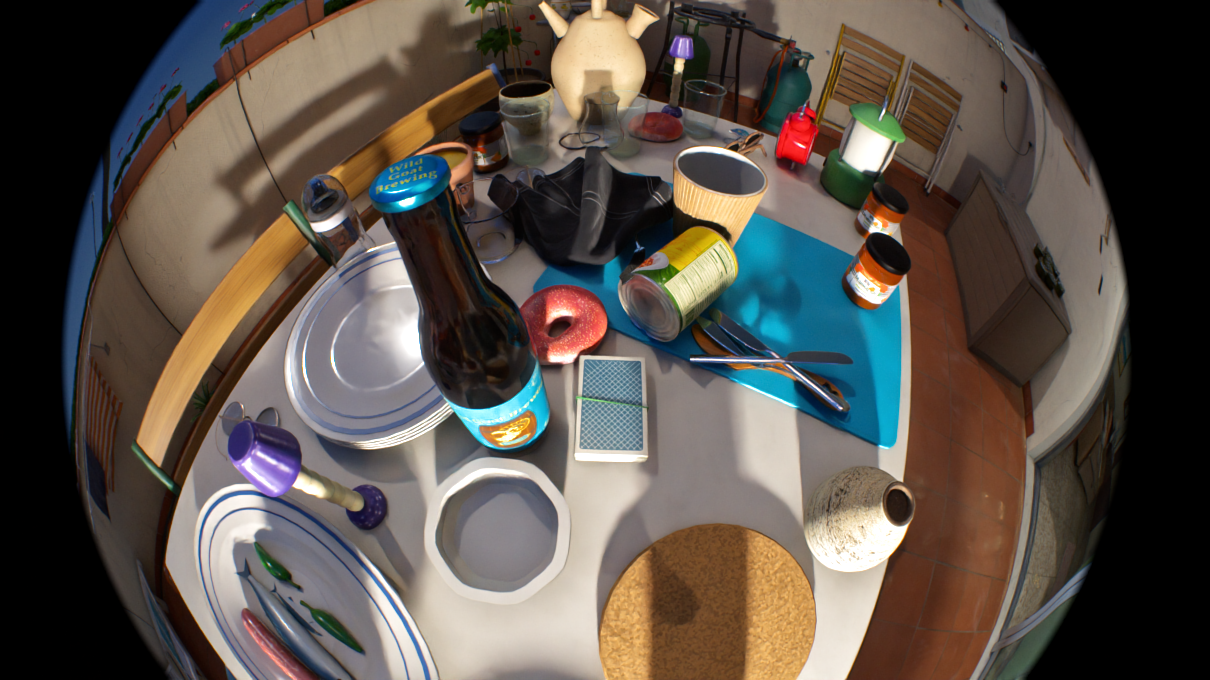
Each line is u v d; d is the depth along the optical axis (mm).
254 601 231
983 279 1237
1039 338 925
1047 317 829
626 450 318
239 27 424
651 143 602
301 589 250
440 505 280
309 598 247
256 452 164
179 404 308
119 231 345
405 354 361
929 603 780
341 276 398
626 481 324
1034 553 703
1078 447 823
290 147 1046
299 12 672
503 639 254
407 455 331
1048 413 877
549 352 367
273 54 709
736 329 387
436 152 464
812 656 237
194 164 657
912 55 1315
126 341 551
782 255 462
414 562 282
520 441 300
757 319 408
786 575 270
